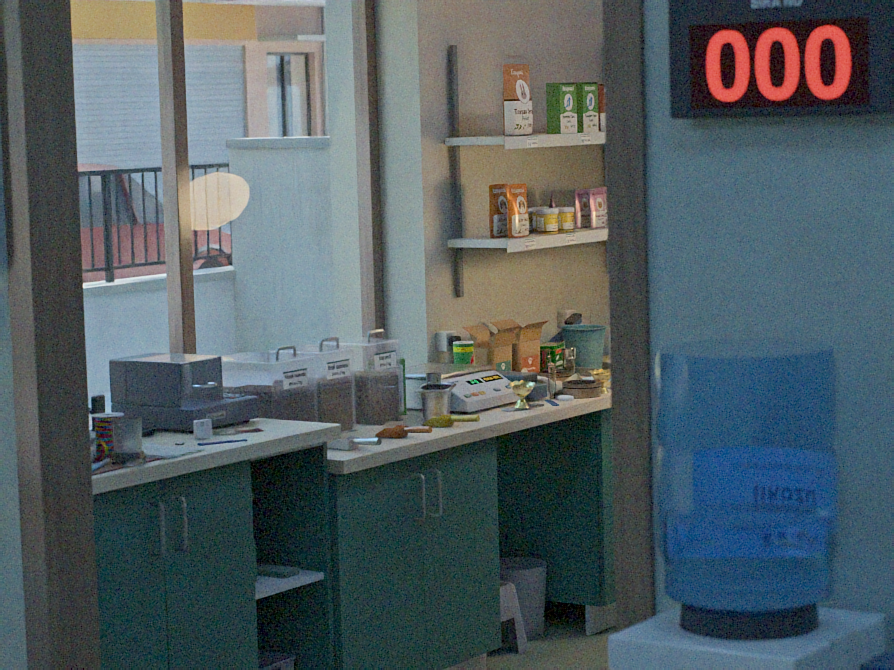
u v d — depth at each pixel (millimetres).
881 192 3399
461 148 7669
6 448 4513
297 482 6199
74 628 4539
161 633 5585
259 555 6303
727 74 3466
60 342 4478
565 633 7465
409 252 7543
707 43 3480
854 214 3427
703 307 3590
